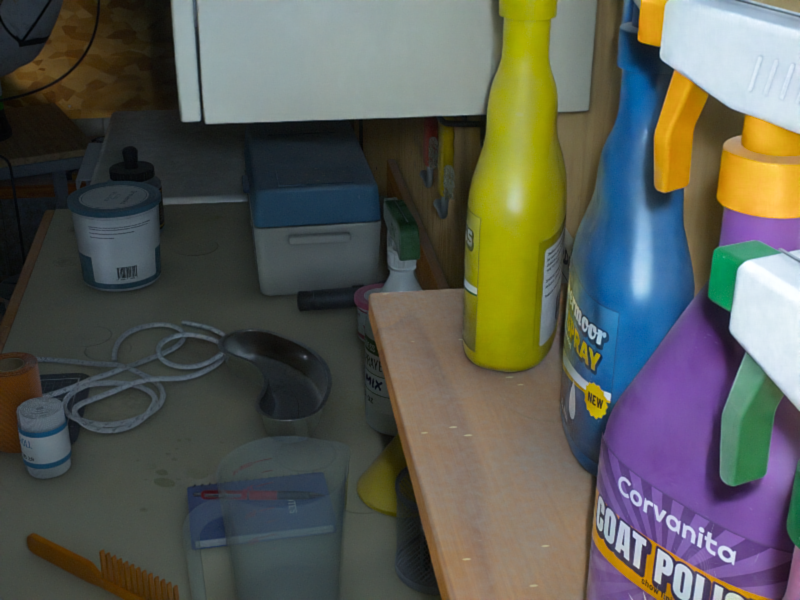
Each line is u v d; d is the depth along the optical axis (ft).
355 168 5.712
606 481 1.475
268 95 2.839
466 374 2.313
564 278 3.308
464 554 1.790
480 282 2.240
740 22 1.185
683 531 1.359
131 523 3.985
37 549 3.788
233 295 5.675
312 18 2.774
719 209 2.199
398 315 2.556
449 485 1.960
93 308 5.534
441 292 2.667
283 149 5.983
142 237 5.637
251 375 4.819
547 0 2.112
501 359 2.289
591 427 1.936
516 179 2.159
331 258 5.610
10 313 5.480
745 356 1.011
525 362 2.296
